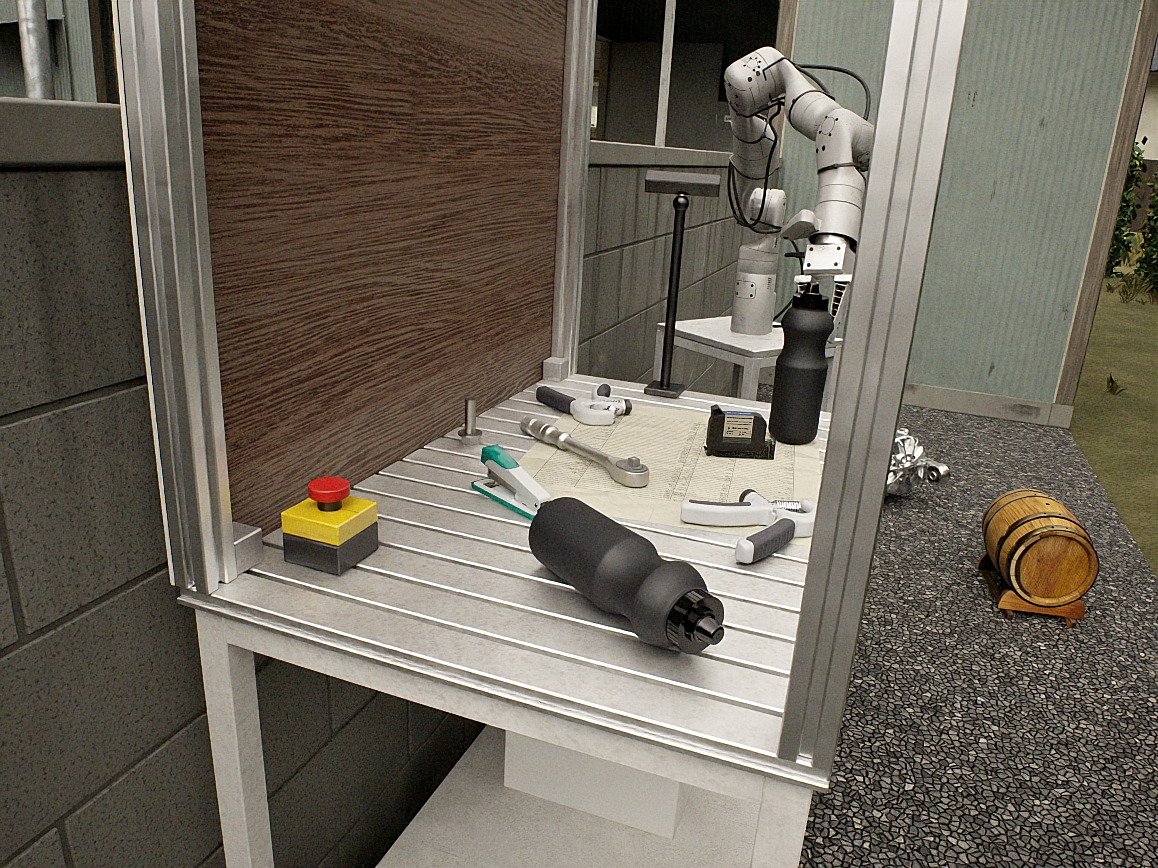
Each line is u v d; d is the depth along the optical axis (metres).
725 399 1.500
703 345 1.934
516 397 1.438
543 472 1.115
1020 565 2.332
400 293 1.066
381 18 0.933
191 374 0.710
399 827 1.419
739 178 1.787
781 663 0.723
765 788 0.628
